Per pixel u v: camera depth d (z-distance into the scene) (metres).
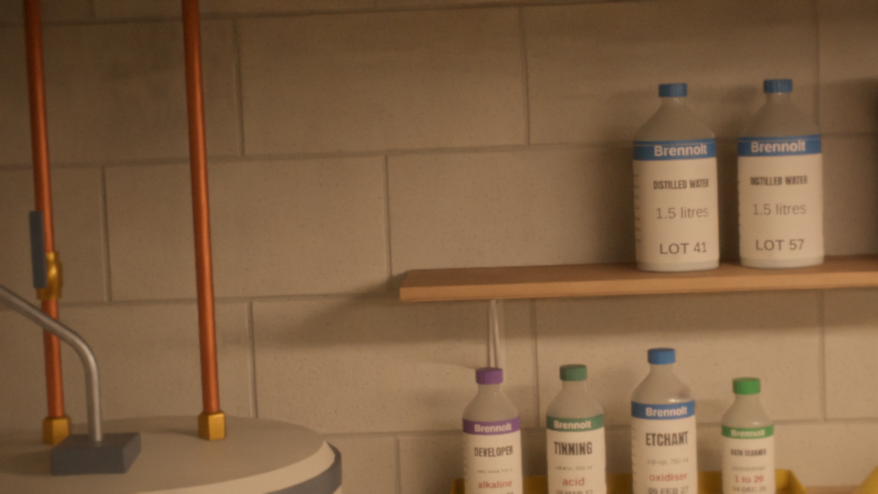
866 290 2.501
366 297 2.537
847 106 2.478
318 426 2.558
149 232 2.543
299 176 2.525
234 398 2.560
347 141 2.517
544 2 2.484
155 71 2.520
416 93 2.505
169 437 2.247
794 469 2.530
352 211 2.526
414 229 2.524
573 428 2.394
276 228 2.534
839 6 2.465
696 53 2.481
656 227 2.351
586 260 2.516
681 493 2.391
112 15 2.516
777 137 2.324
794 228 2.334
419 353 2.541
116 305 2.556
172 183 2.535
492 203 2.515
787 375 2.518
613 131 2.497
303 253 2.535
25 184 2.545
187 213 2.538
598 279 2.313
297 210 2.530
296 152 2.522
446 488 2.558
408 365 2.543
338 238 2.531
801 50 2.473
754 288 2.288
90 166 2.538
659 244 2.351
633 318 2.521
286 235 2.534
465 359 2.538
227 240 2.539
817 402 2.519
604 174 2.503
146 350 2.560
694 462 2.407
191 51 2.204
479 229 2.519
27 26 2.212
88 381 2.131
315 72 2.509
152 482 2.067
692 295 2.514
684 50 2.481
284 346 2.549
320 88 2.511
